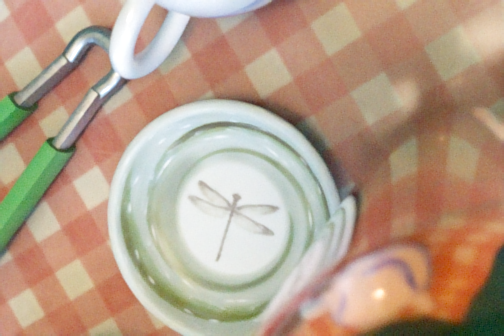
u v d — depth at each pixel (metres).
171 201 0.275
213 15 0.224
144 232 0.277
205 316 0.271
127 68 0.230
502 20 0.237
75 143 0.295
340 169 0.262
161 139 0.263
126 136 0.287
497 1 0.236
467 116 0.203
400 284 0.061
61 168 0.292
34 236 0.308
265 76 0.265
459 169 0.107
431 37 0.244
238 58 0.267
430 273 0.061
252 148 0.261
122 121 0.286
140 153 0.263
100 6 0.281
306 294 0.071
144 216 0.276
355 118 0.257
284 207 0.262
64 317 0.310
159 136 0.261
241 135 0.259
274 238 0.265
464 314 0.053
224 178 0.267
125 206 0.271
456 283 0.058
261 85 0.266
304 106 0.262
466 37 0.241
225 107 0.247
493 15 0.237
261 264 0.268
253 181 0.264
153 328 0.297
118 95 0.285
